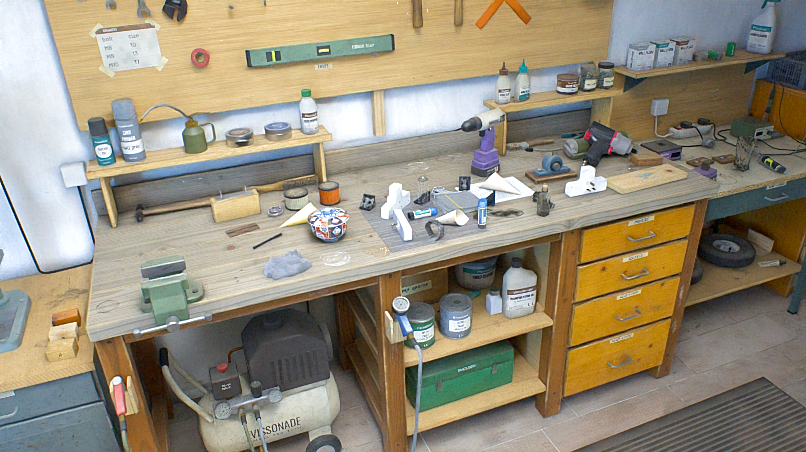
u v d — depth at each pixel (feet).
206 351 8.165
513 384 7.721
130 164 6.364
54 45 6.043
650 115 9.153
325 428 7.283
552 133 8.619
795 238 9.637
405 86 7.455
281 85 6.895
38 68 6.075
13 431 5.571
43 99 6.207
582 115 8.679
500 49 7.710
